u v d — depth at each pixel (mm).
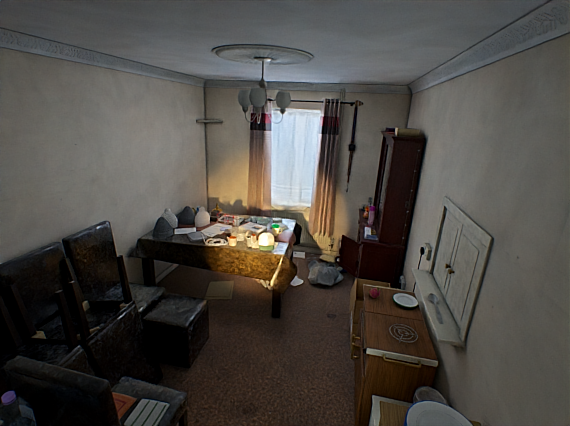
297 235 4057
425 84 3081
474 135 1753
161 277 3829
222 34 1691
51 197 2296
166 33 1730
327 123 4106
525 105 1262
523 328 1113
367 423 2020
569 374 880
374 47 1826
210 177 4779
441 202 2217
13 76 1954
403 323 2088
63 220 2416
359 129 4111
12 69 1944
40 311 2119
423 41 1632
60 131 2309
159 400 1723
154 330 2465
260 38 1741
